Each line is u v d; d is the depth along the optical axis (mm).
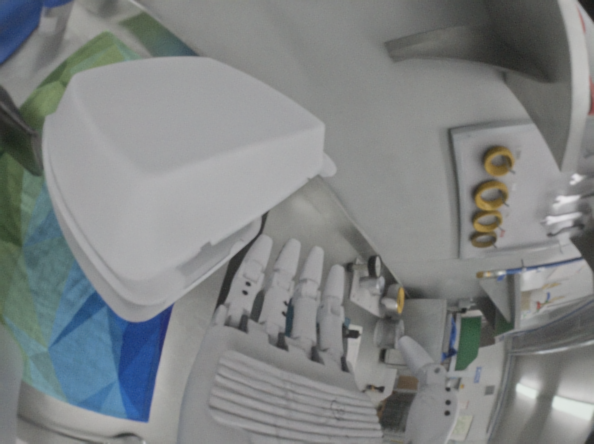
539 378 1302
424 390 79
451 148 319
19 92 82
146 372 199
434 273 807
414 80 243
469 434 2426
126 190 72
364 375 722
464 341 1012
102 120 78
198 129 102
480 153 287
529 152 225
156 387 203
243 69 297
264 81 312
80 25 121
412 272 846
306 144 158
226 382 58
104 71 108
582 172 152
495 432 1942
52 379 103
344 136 378
